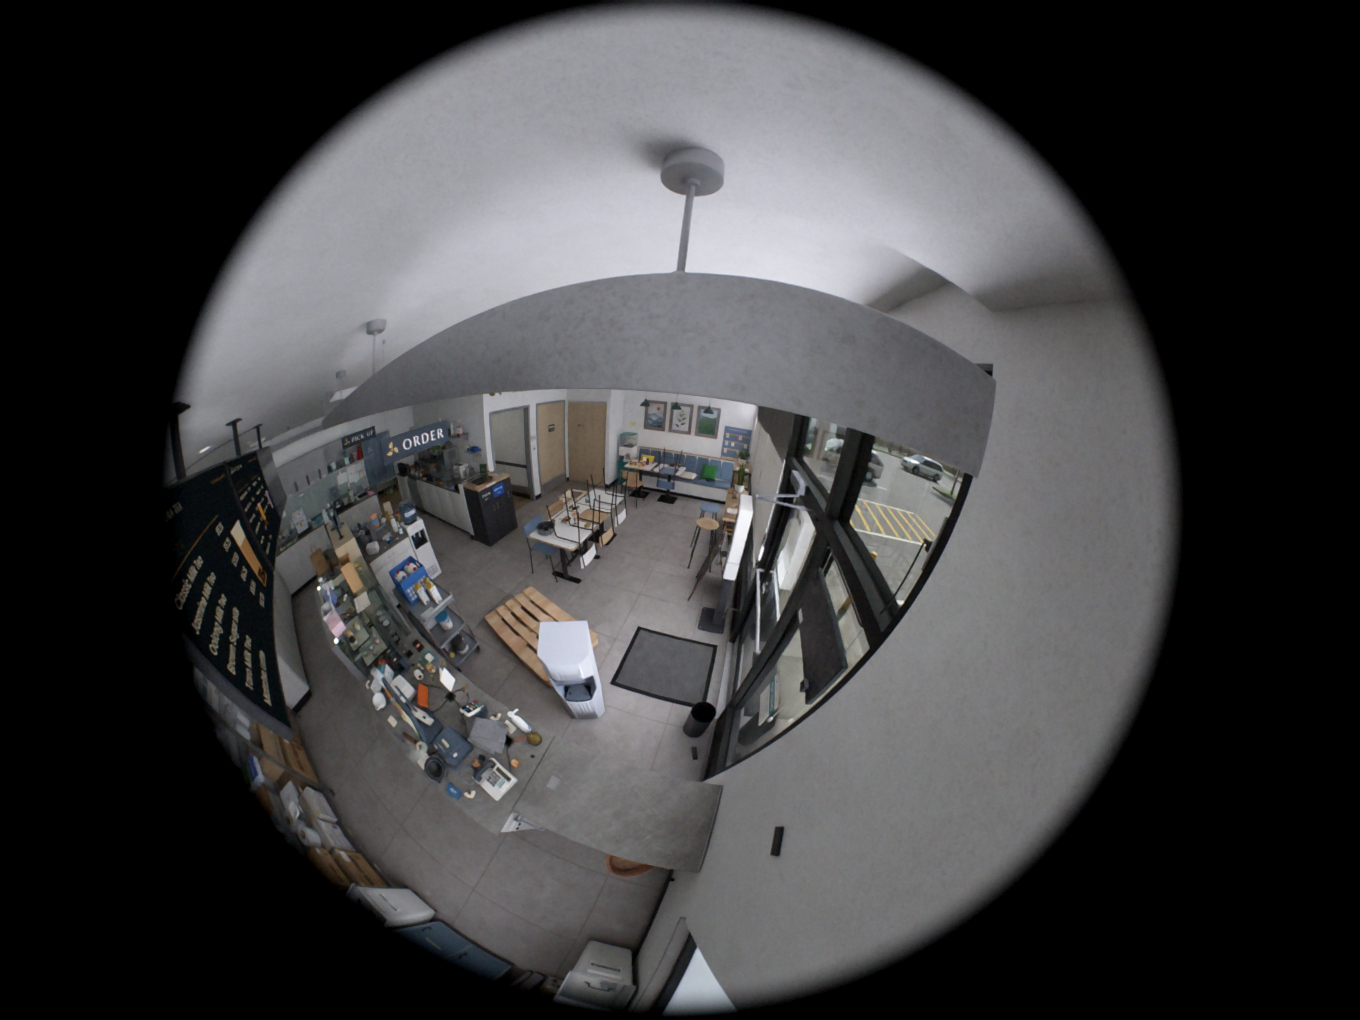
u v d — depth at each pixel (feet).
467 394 0.758
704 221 0.939
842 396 0.506
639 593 11.363
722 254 1.359
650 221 0.971
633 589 11.550
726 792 2.468
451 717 2.811
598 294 0.535
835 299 0.409
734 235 1.057
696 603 11.118
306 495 5.025
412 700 2.631
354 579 3.149
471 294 1.649
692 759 5.057
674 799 2.496
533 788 2.202
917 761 0.422
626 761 4.847
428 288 0.833
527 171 0.253
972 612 0.569
